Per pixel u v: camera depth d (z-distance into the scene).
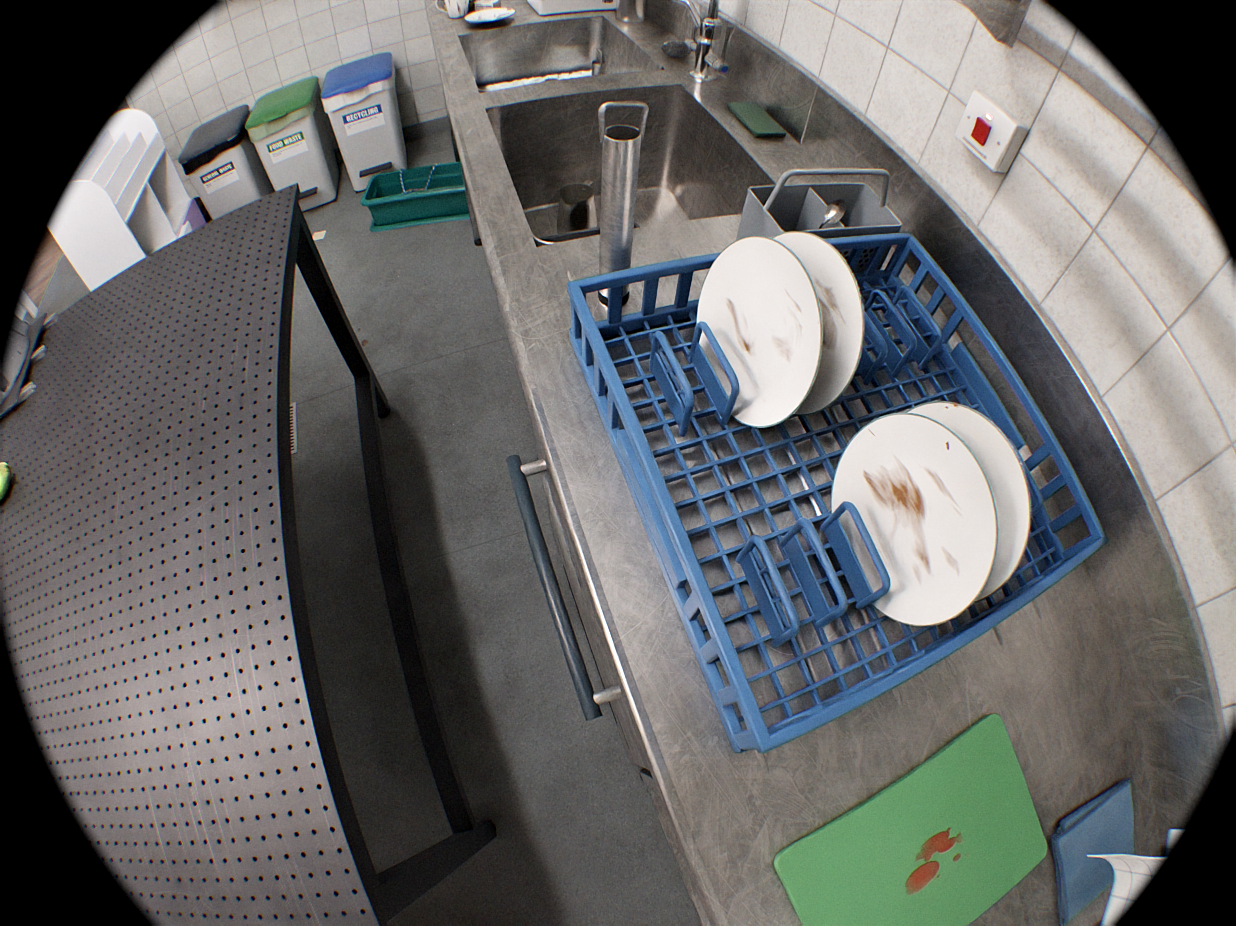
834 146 0.850
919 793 0.476
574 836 1.217
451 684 1.356
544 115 1.012
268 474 0.646
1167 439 0.443
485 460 1.620
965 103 0.554
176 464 0.644
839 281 0.518
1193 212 0.303
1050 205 0.507
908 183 0.724
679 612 0.548
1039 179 0.504
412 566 1.477
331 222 2.063
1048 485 0.584
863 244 0.675
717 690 0.505
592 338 0.564
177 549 0.591
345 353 1.359
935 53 0.549
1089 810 0.456
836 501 0.571
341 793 0.538
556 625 0.766
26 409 0.665
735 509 0.589
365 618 1.406
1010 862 0.434
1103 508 0.555
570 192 1.138
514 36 1.235
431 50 1.915
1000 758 0.489
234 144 1.586
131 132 1.213
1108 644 0.557
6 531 0.556
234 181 1.744
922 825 0.461
